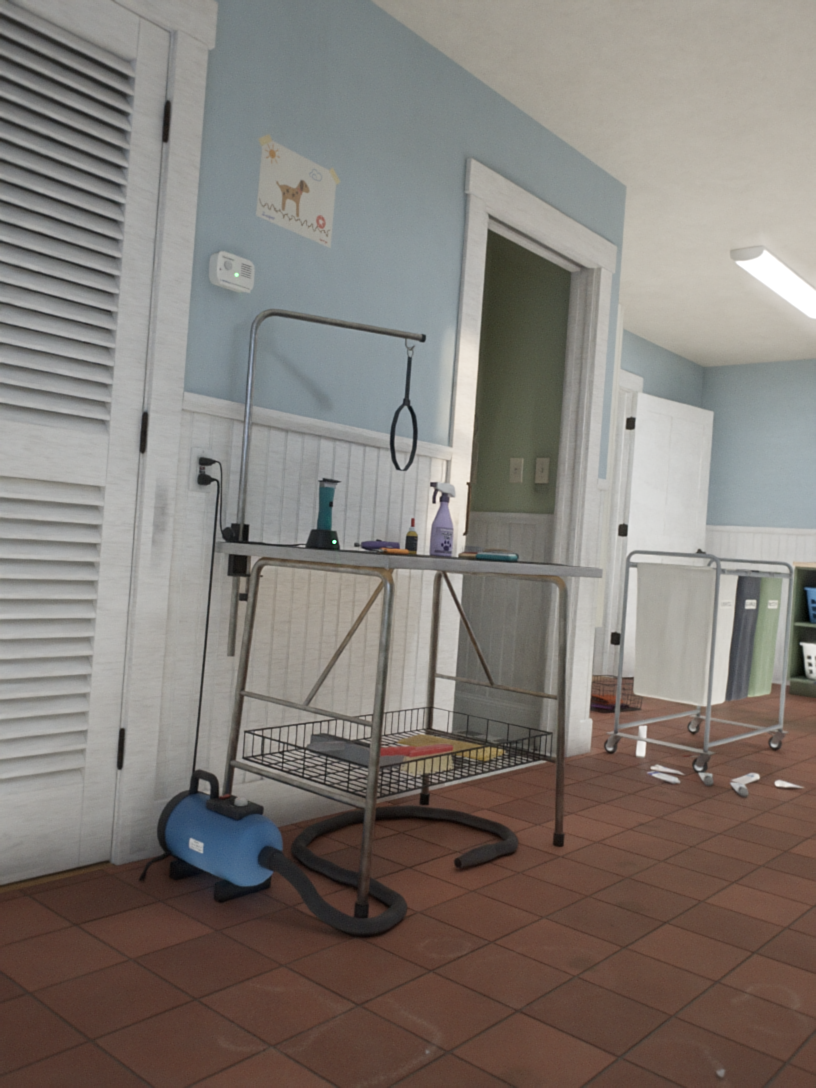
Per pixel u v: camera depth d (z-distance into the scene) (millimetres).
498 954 1890
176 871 2162
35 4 1988
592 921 2099
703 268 4990
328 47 2634
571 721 3824
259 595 2547
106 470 2176
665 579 3861
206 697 2429
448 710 2878
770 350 6717
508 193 3289
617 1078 1466
